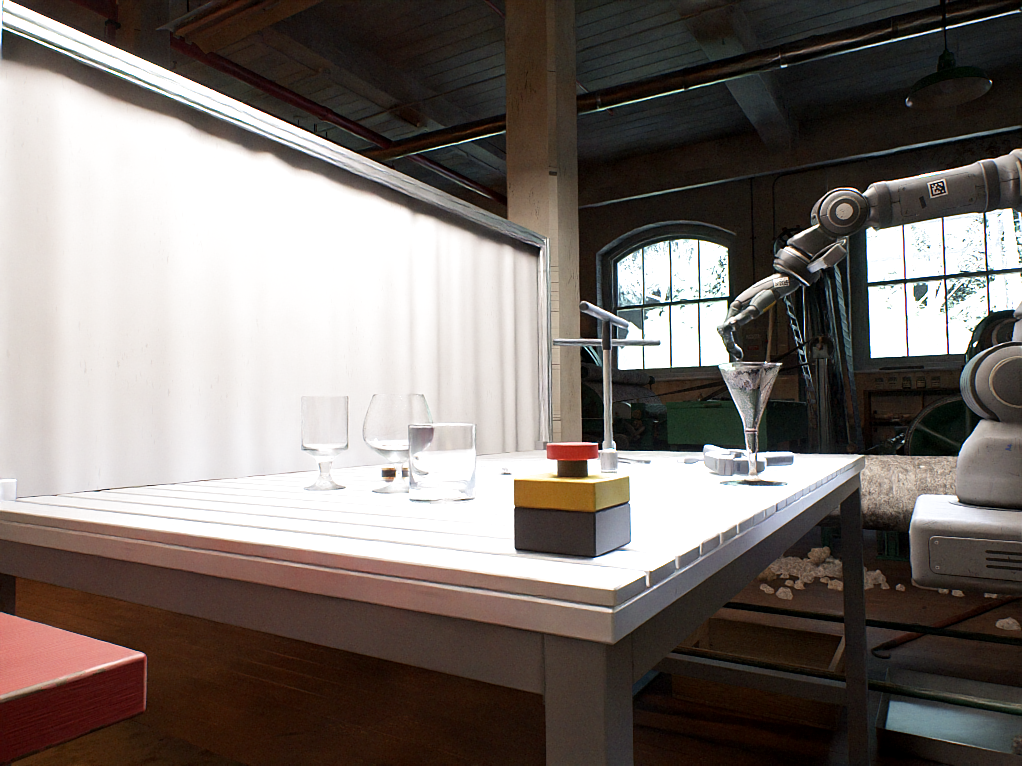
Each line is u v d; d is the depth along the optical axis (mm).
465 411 1817
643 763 1751
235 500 875
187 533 624
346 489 1000
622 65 6550
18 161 954
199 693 2230
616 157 8882
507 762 1763
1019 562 759
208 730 1963
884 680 2275
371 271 1530
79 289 1010
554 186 2841
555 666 434
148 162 1108
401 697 2182
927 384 7177
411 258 1658
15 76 955
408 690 2237
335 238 1446
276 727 1977
